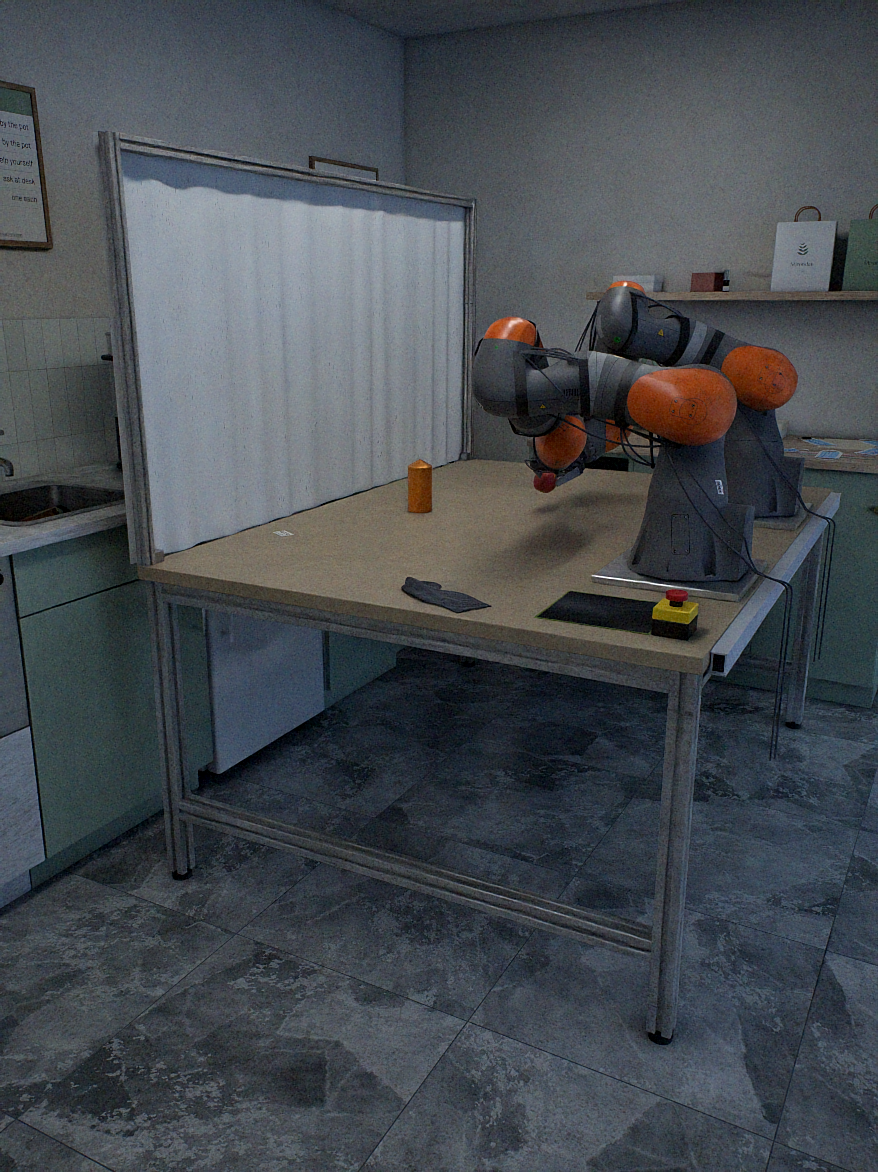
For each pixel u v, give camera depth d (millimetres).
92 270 3073
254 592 2183
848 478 3388
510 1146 1771
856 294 3596
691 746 1815
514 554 2431
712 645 1816
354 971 2212
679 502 2139
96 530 2419
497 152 4296
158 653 2386
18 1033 2037
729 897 2486
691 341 2670
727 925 2378
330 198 2827
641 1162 1743
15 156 2780
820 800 2958
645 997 2137
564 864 2620
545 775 3096
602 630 1892
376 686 3781
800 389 3950
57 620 2379
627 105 4001
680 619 1833
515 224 4335
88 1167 1734
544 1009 2099
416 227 3277
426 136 4431
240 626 2990
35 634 2329
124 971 2214
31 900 2469
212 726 2966
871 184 3670
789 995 2149
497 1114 1838
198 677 2850
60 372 3009
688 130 3916
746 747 3293
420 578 2227
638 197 4065
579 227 4207
